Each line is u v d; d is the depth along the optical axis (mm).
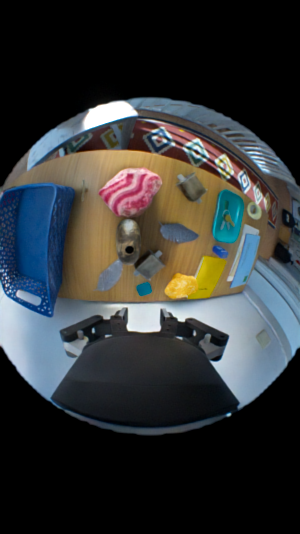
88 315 332
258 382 116
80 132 184
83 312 335
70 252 281
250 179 978
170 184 256
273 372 105
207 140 707
